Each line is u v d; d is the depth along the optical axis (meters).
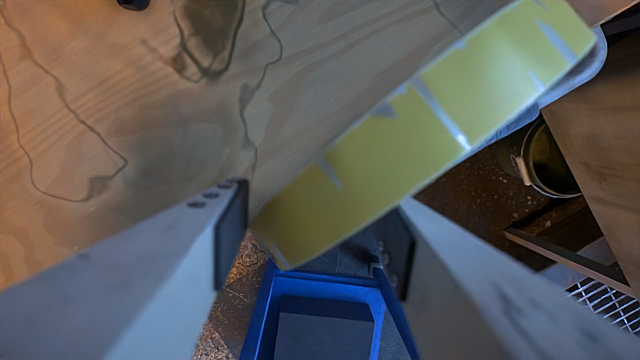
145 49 0.313
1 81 0.312
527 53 0.069
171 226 0.064
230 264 0.082
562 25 0.075
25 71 0.312
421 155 0.067
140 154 0.323
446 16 0.319
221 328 1.242
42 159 0.320
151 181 0.326
